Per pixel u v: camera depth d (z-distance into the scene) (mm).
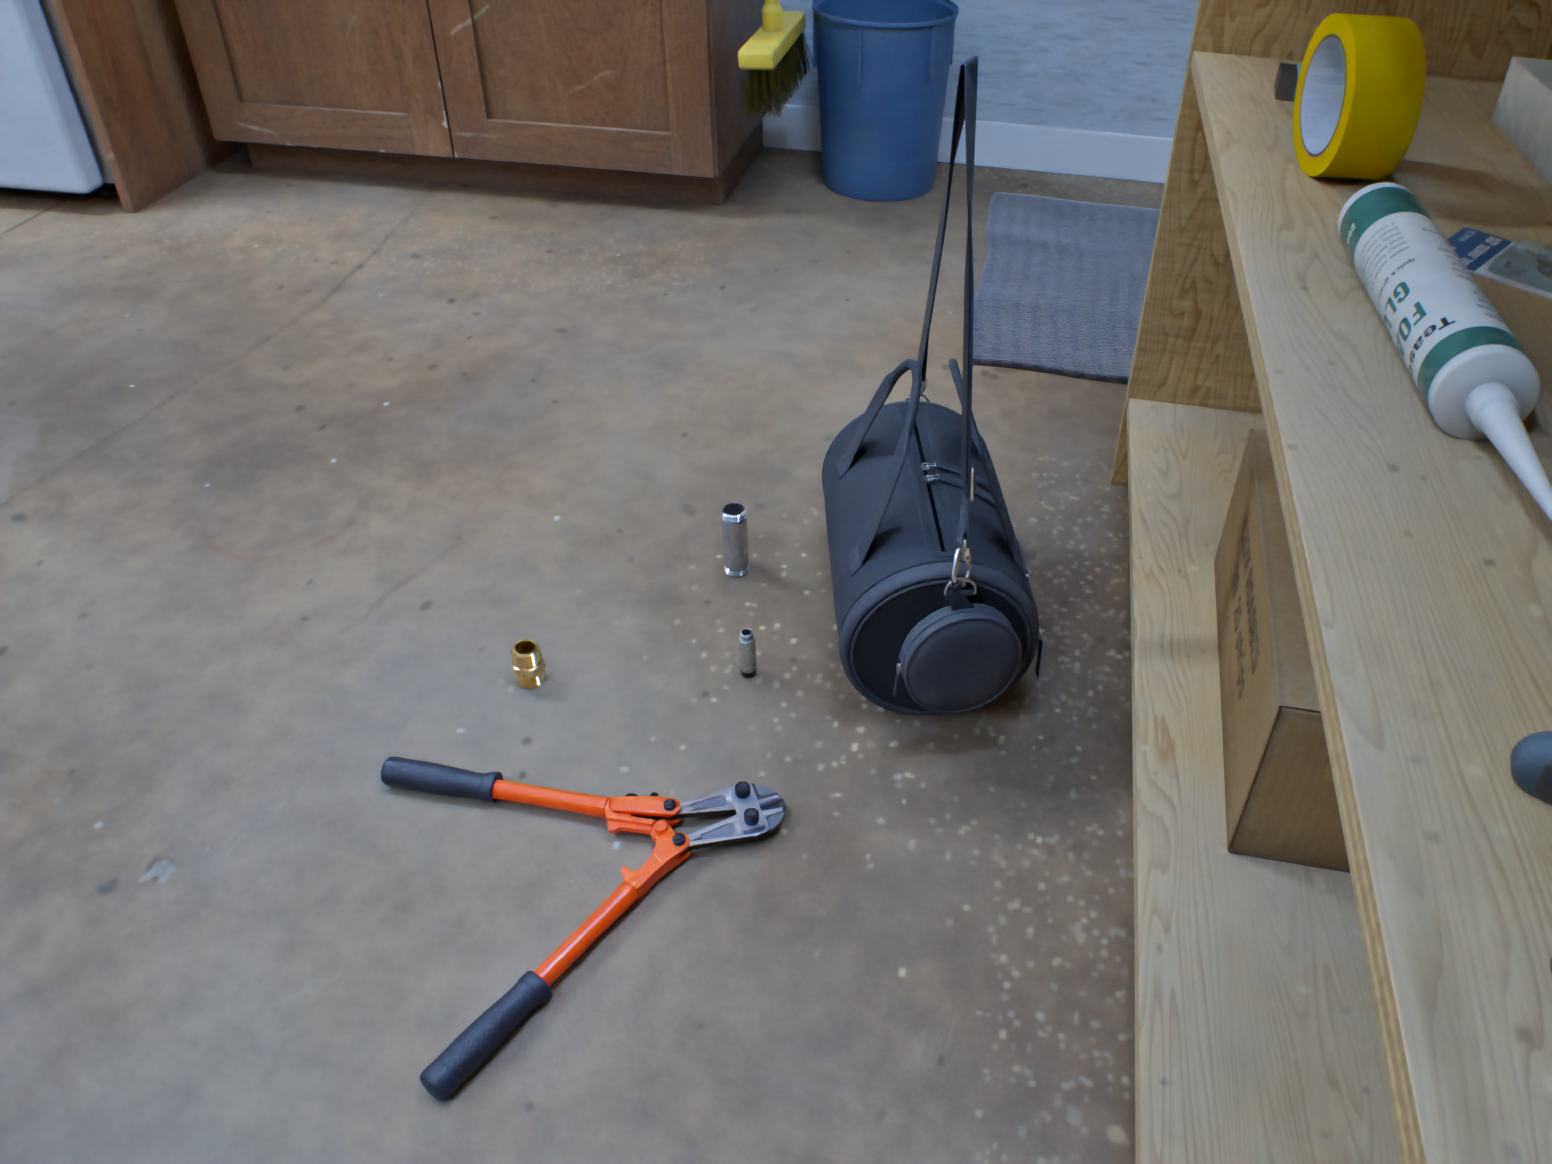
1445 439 547
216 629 1144
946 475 1086
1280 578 828
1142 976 741
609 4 1790
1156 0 2003
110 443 1398
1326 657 426
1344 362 604
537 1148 759
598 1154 758
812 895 924
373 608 1176
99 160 1940
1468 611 447
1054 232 1970
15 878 906
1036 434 1472
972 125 866
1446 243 619
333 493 1329
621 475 1374
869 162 2017
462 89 1904
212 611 1164
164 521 1279
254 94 1976
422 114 1942
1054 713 1090
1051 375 1592
